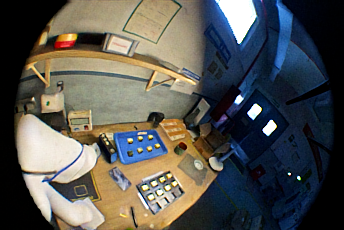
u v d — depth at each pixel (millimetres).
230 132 3484
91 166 193
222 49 743
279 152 1891
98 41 269
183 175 675
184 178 657
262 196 1927
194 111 1172
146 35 391
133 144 665
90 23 163
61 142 80
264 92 2329
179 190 559
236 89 1462
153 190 470
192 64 742
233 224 835
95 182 339
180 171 692
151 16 306
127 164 508
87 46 185
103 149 485
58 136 77
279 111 1987
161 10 293
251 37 761
